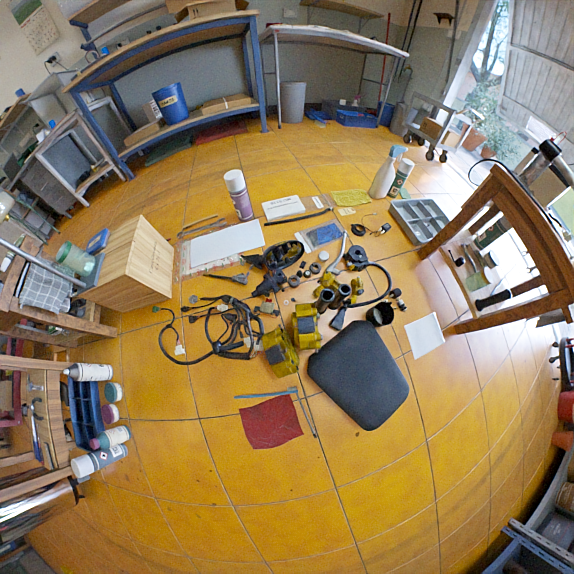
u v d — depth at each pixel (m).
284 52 0.718
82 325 0.313
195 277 0.547
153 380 0.405
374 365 0.378
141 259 0.392
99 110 0.532
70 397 0.292
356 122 1.100
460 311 0.464
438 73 0.475
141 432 0.325
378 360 0.383
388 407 0.331
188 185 0.784
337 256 0.565
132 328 0.472
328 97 1.214
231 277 0.521
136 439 0.310
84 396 0.325
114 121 0.712
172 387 0.401
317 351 0.411
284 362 0.363
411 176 0.805
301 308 0.415
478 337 0.415
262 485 0.284
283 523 0.216
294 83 0.796
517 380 0.298
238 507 0.242
